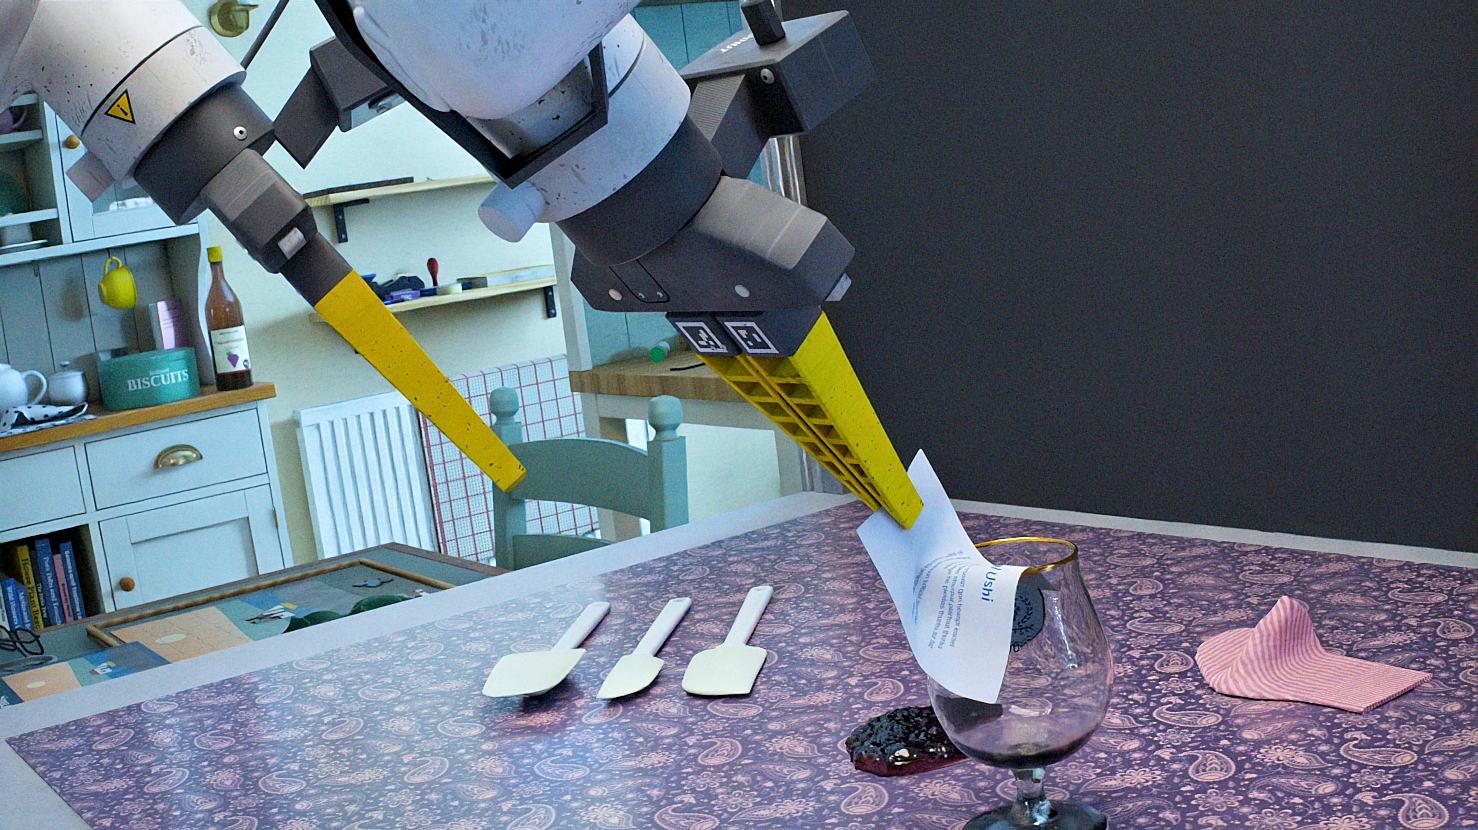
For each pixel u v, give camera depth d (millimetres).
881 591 1253
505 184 574
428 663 1216
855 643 1127
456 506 3929
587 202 575
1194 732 867
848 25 635
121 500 3136
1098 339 1375
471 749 1006
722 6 2843
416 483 3872
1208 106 1235
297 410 3722
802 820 829
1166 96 1266
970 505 1518
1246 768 805
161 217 3292
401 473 3849
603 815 871
